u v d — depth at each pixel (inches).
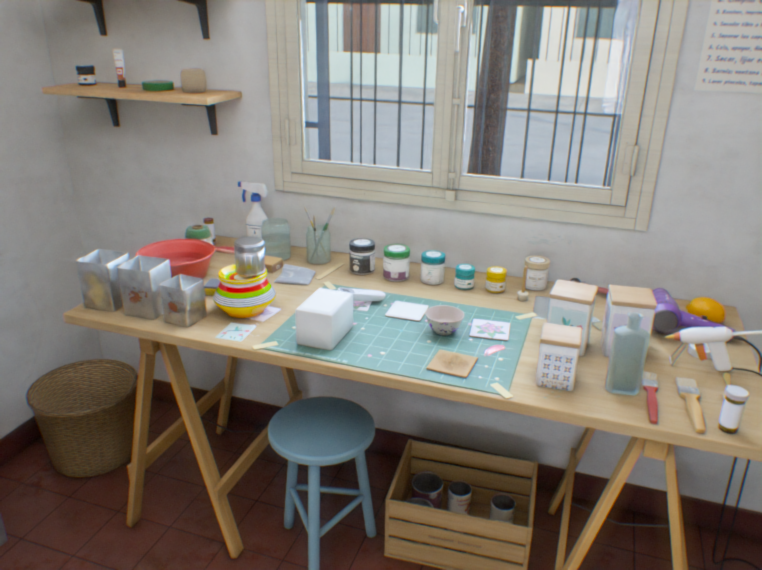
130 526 82.07
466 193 77.82
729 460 79.75
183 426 87.03
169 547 79.34
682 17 64.07
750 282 71.44
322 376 95.64
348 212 84.43
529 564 77.73
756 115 65.46
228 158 87.37
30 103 88.92
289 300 72.04
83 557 77.74
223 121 85.56
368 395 94.16
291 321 67.06
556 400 54.56
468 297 73.46
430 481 85.64
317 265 81.72
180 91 81.59
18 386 93.82
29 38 87.31
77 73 85.00
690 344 62.44
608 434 83.84
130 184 94.32
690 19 64.31
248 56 81.07
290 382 91.84
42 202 93.20
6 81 84.95
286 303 71.31
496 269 74.59
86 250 101.83
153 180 92.73
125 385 97.00
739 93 65.25
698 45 64.90
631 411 53.23
